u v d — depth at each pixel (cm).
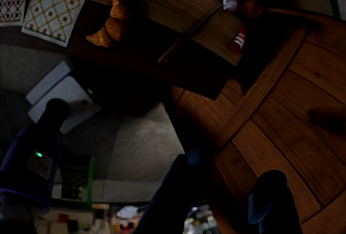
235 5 27.7
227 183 59.5
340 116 26.4
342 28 24.6
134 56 35.3
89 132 136.4
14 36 19.3
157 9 29.1
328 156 27.9
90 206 108.6
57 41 25.7
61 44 26.6
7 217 22.8
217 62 43.3
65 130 111.1
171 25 32.6
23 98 89.1
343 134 24.7
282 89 47.5
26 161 39.3
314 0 26.4
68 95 84.1
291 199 9.1
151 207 8.2
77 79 82.0
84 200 225.3
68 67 81.7
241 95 65.2
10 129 98.3
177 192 9.6
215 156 70.1
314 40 35.1
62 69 80.7
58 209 89.5
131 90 123.2
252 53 63.3
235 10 29.4
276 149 45.2
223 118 71.9
